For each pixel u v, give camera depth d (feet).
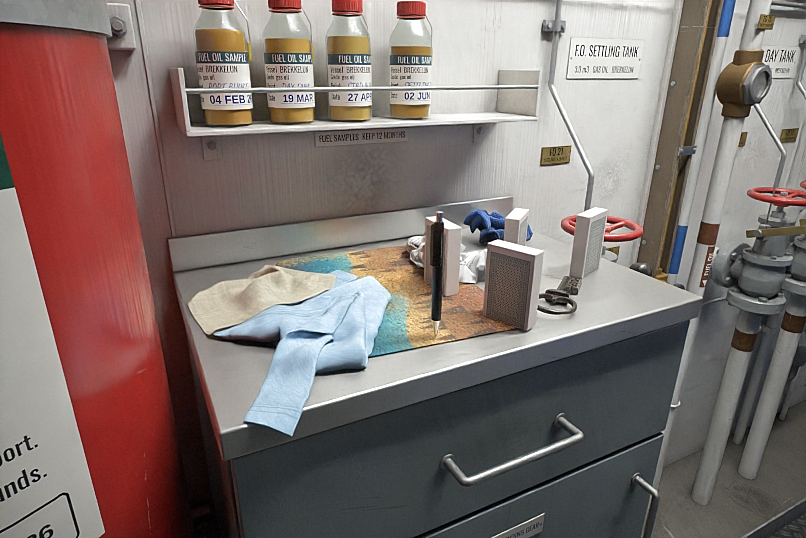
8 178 1.054
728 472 5.266
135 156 2.261
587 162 2.932
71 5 1.162
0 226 1.054
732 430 5.786
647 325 2.115
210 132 2.048
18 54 1.049
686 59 3.400
